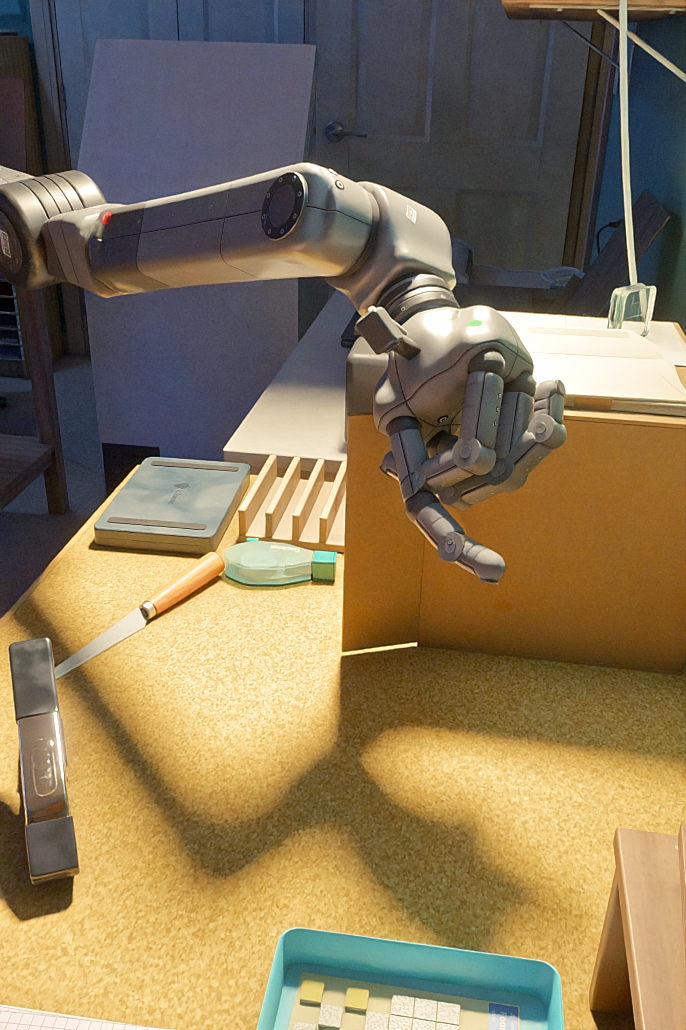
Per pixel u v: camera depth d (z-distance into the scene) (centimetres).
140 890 60.1
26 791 60.3
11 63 338.2
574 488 75.7
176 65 228.2
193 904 59.3
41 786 60.7
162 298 235.2
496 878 61.7
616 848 48.4
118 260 82.7
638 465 74.0
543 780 70.0
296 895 60.1
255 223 67.9
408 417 64.1
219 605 90.1
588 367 79.7
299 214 64.0
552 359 81.4
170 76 228.0
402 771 70.4
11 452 255.4
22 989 53.8
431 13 290.1
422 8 289.3
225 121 224.7
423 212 70.7
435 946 53.5
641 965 41.8
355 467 75.1
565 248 319.6
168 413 249.1
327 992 53.6
